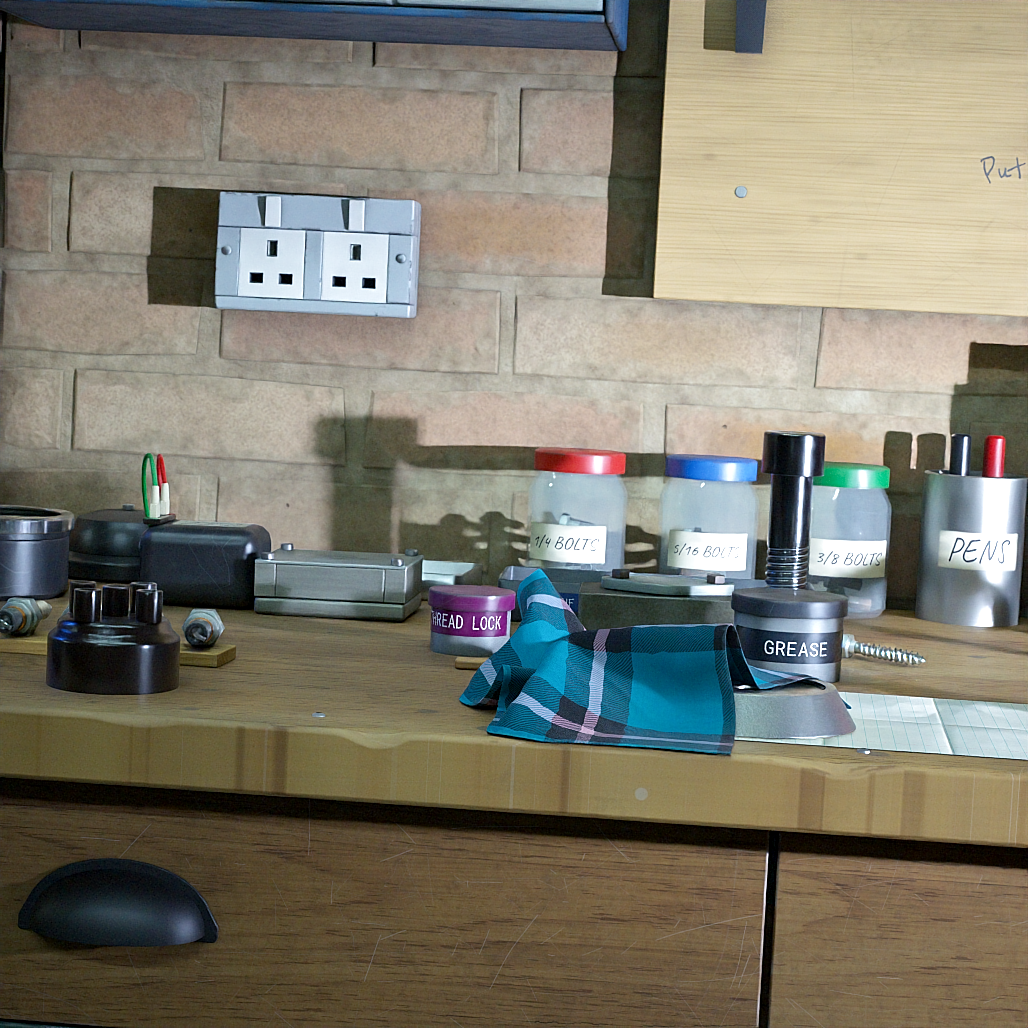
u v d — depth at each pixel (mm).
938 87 1721
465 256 1796
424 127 1792
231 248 1771
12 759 1185
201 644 1339
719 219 1743
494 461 1806
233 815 1215
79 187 1820
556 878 1202
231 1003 1223
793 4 1726
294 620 1551
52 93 1817
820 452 1536
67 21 1752
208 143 1810
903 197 1729
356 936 1214
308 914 1215
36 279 1829
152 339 1824
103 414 1831
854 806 1146
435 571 1768
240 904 1218
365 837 1210
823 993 1193
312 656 1398
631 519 1799
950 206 1726
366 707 1231
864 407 1778
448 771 1164
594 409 1797
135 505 1836
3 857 1229
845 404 1779
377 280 1762
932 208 1728
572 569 1680
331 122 1798
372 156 1797
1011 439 1768
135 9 1656
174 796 1217
